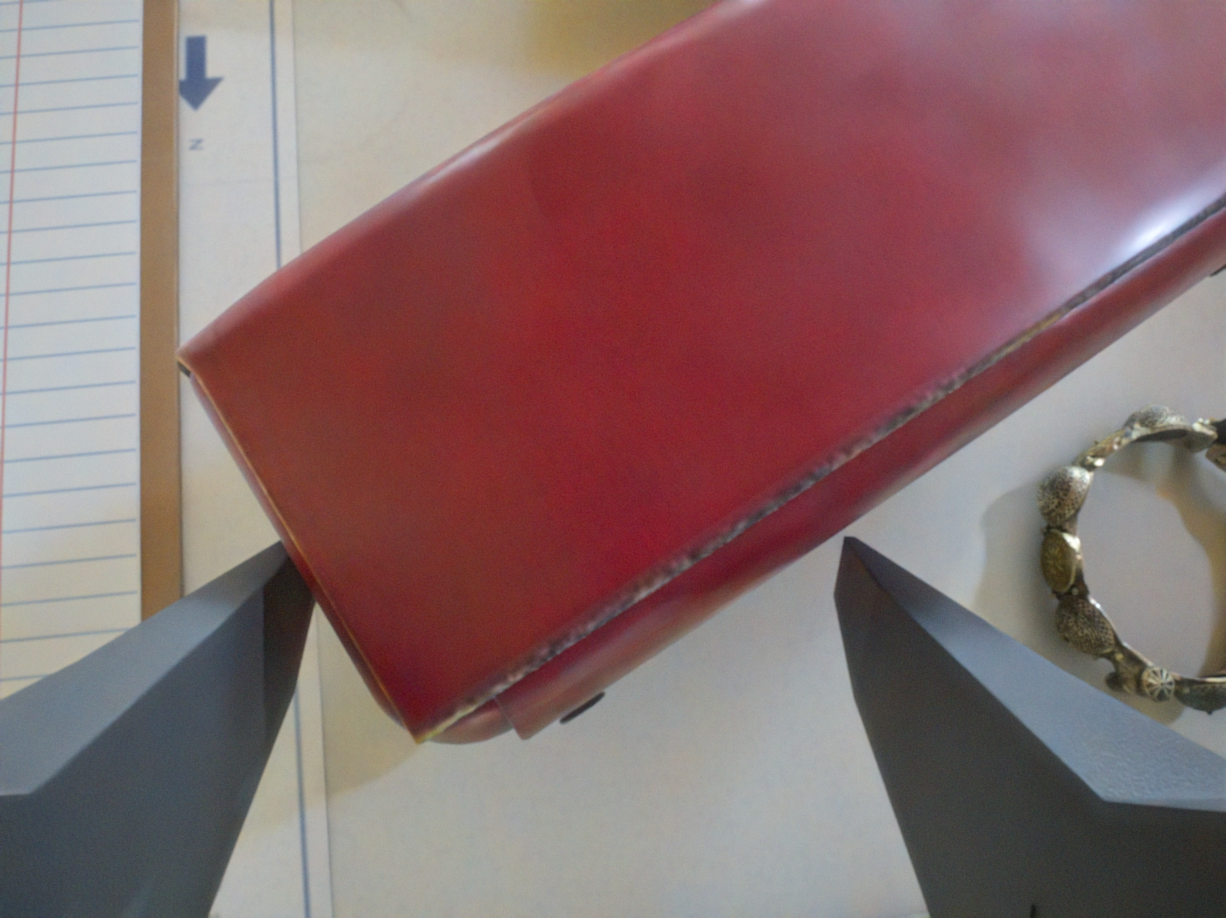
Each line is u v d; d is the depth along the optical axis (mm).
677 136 105
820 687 219
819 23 109
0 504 212
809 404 100
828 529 104
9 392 217
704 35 108
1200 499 236
